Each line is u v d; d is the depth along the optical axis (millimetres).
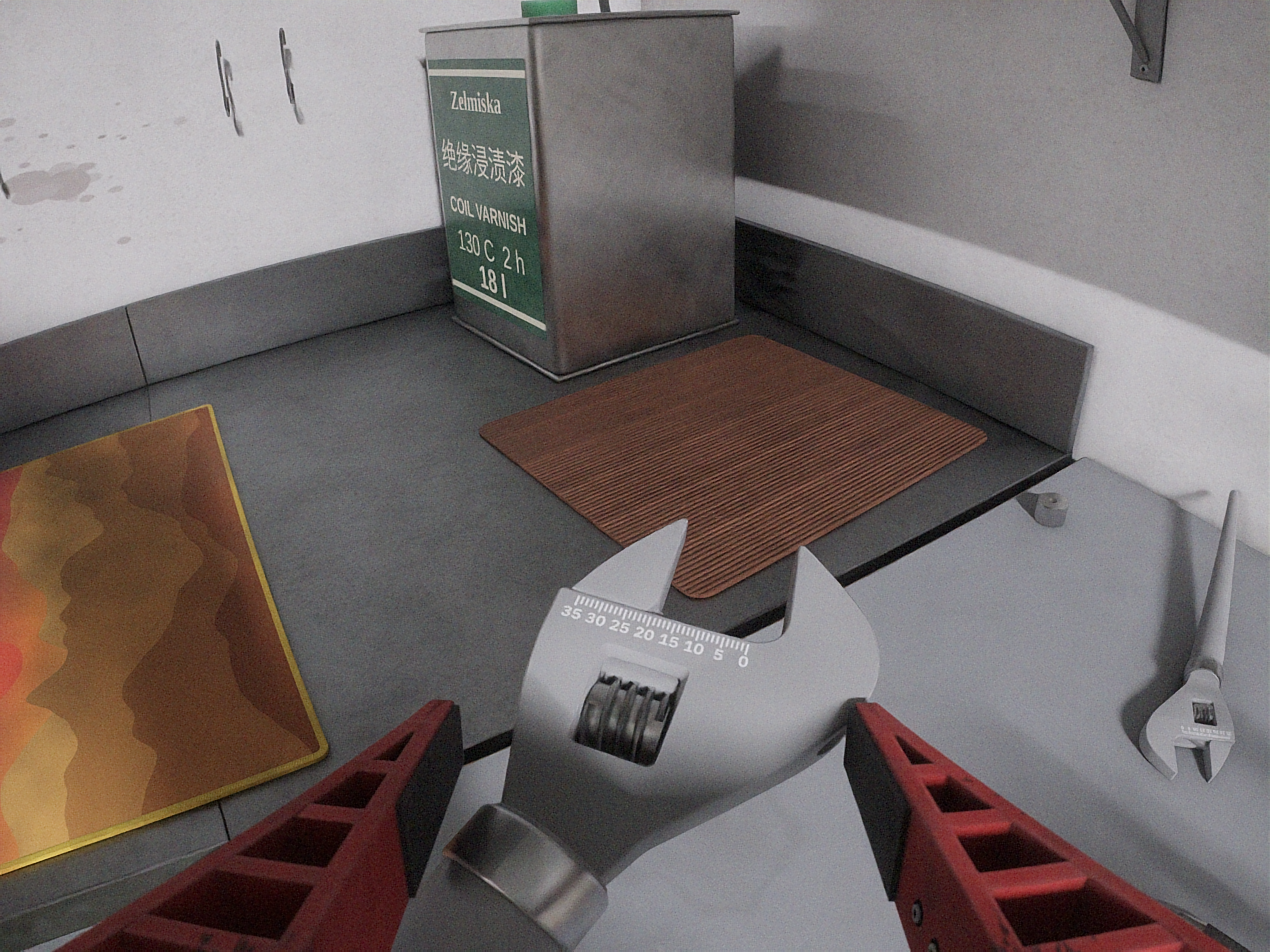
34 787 391
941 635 494
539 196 741
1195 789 368
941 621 505
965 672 465
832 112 812
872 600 527
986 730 425
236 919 83
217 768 415
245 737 435
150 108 775
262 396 840
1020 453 677
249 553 591
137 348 864
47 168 738
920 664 474
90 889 342
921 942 90
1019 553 559
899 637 495
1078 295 637
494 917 107
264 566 583
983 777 398
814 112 833
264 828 91
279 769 416
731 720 134
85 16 692
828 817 387
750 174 957
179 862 366
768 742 132
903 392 783
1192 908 309
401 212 988
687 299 886
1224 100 466
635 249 819
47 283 789
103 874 350
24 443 781
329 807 98
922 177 742
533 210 755
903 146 748
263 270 910
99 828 372
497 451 715
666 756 130
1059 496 589
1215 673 409
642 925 341
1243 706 411
